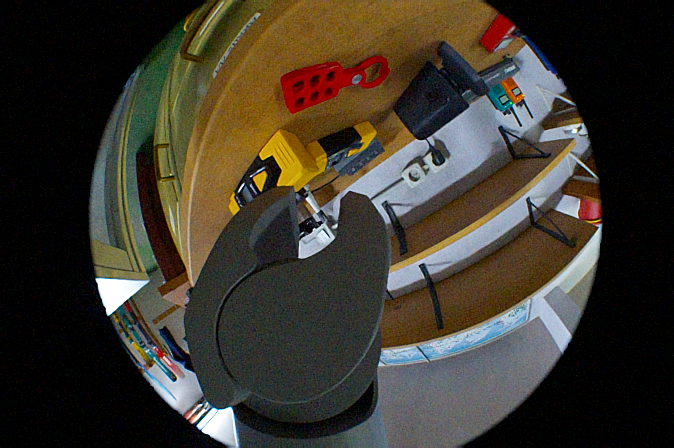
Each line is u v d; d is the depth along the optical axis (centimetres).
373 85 11.6
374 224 7.1
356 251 5.5
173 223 24.4
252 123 9.3
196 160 7.9
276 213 8.0
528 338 27.6
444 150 38.6
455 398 31.3
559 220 18.3
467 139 34.5
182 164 12.7
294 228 11.5
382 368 84.4
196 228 14.9
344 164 33.4
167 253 36.3
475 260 43.9
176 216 20.0
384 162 46.6
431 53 9.6
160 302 91.1
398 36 6.6
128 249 7.0
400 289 58.7
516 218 33.5
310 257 5.0
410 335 37.5
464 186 39.4
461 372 45.1
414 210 47.8
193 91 8.4
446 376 49.3
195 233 15.5
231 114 7.1
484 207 25.9
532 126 20.8
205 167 9.1
